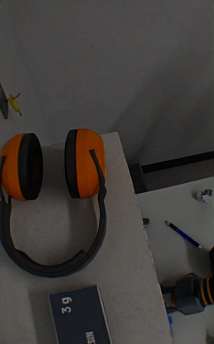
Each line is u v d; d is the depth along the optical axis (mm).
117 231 380
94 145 364
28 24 912
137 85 1285
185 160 1945
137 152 1757
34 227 390
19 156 360
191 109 1500
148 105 1416
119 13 947
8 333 312
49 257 366
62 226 389
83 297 304
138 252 362
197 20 1013
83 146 358
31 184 366
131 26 1005
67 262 324
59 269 321
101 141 378
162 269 782
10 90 724
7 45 752
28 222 395
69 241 377
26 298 338
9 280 351
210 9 968
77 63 1116
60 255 367
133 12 951
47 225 391
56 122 1393
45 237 382
